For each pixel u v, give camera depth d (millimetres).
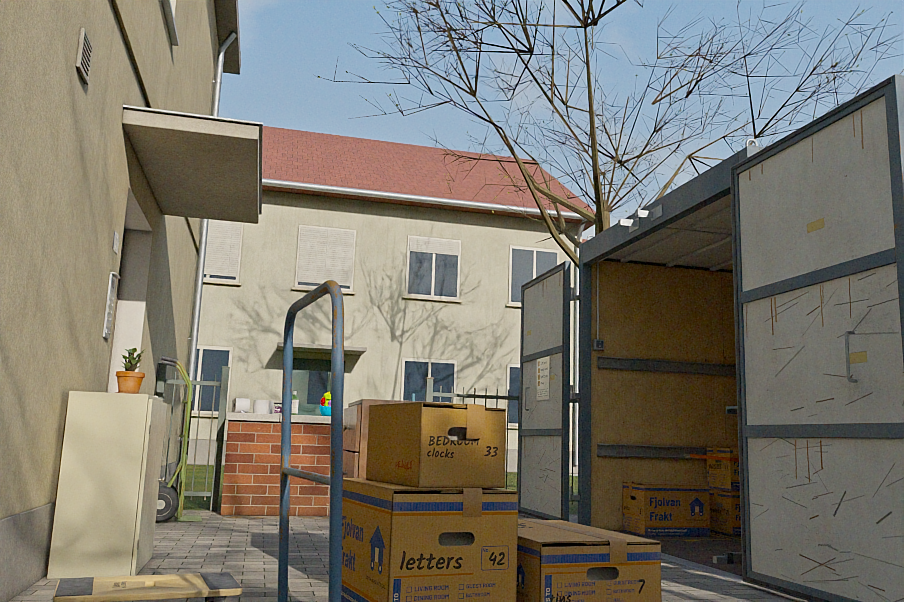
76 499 3418
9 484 2830
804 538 3368
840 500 3177
